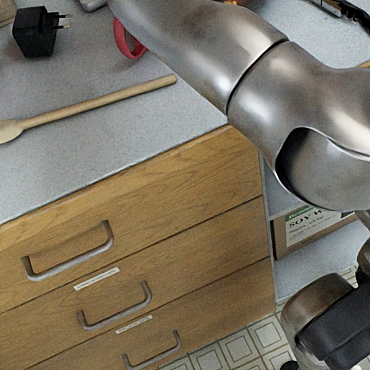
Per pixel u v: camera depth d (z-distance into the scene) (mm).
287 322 775
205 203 828
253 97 362
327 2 693
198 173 760
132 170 635
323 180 362
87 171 642
